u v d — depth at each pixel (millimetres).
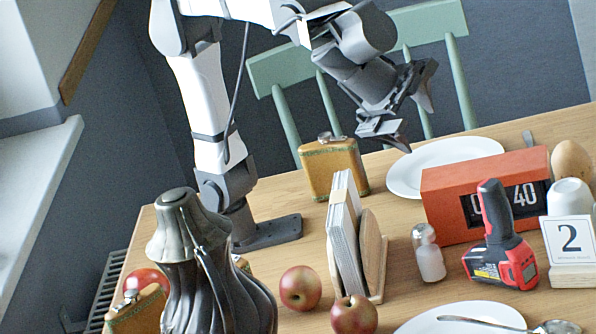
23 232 2436
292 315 2177
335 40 2006
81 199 2819
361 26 1963
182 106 3499
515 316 1979
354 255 2124
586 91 3420
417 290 2140
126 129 3203
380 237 2267
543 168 2146
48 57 2814
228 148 2287
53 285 2574
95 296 2672
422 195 2189
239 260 2156
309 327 2135
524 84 3422
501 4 3342
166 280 2258
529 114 3454
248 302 1960
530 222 2188
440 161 2454
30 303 2453
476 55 3399
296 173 2582
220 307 1855
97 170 2950
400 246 2263
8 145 2792
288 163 3546
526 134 2463
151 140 3372
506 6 3343
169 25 2178
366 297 2141
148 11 3400
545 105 3442
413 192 2366
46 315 2510
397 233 2301
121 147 3139
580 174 2227
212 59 2240
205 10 2142
